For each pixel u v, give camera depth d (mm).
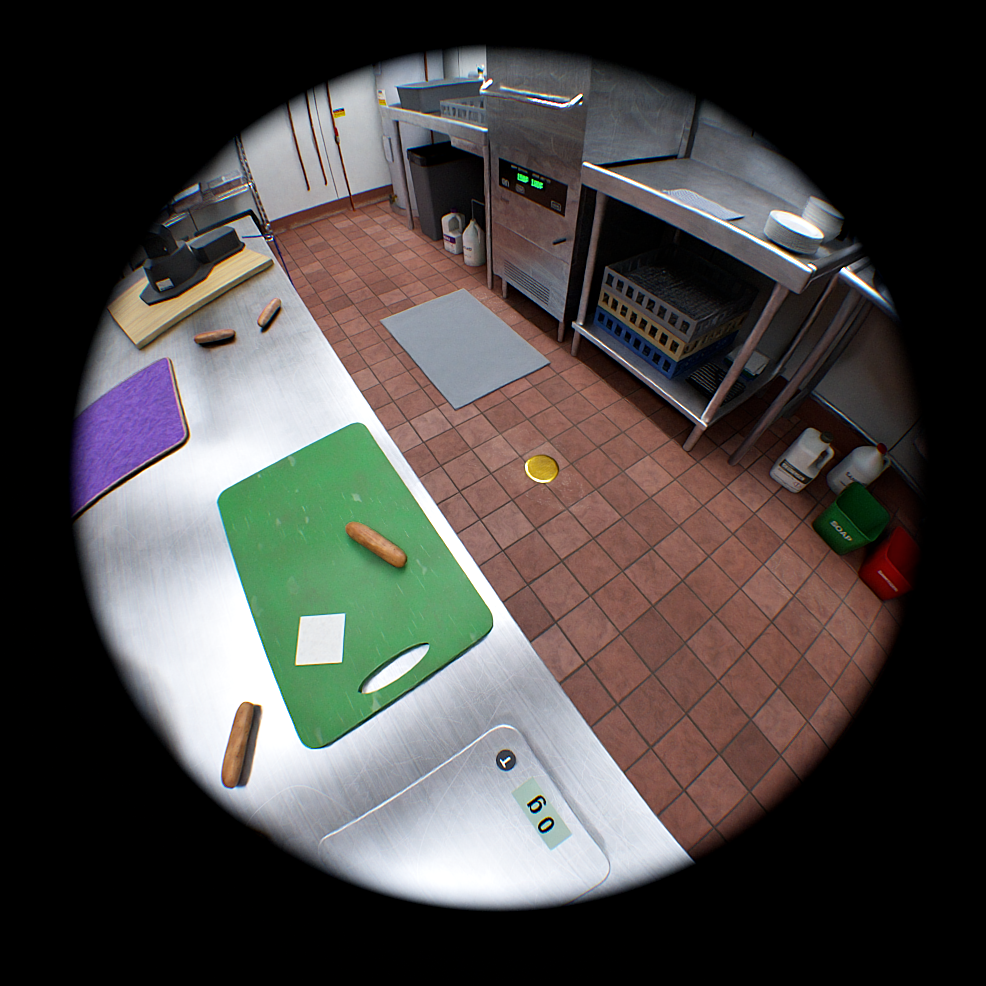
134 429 561
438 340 2081
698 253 1803
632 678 1160
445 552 439
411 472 515
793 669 1146
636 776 1005
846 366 1459
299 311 737
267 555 437
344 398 595
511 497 1529
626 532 1442
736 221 1093
